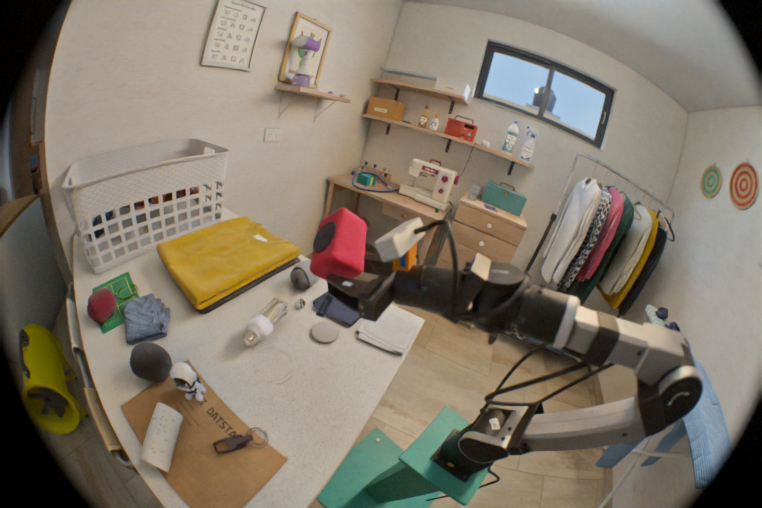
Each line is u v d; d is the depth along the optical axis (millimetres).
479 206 1435
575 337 182
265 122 1076
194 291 386
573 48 1107
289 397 327
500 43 1379
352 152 1963
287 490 187
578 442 159
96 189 266
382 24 1453
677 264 853
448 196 1673
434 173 1652
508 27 1264
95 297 227
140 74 403
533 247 1749
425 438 361
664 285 943
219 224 634
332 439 283
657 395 91
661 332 127
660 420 78
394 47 1679
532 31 1198
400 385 1191
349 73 1460
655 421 83
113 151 426
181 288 393
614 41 785
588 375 221
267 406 298
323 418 312
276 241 667
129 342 250
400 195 1778
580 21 830
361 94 1701
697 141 666
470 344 1587
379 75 1782
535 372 1407
